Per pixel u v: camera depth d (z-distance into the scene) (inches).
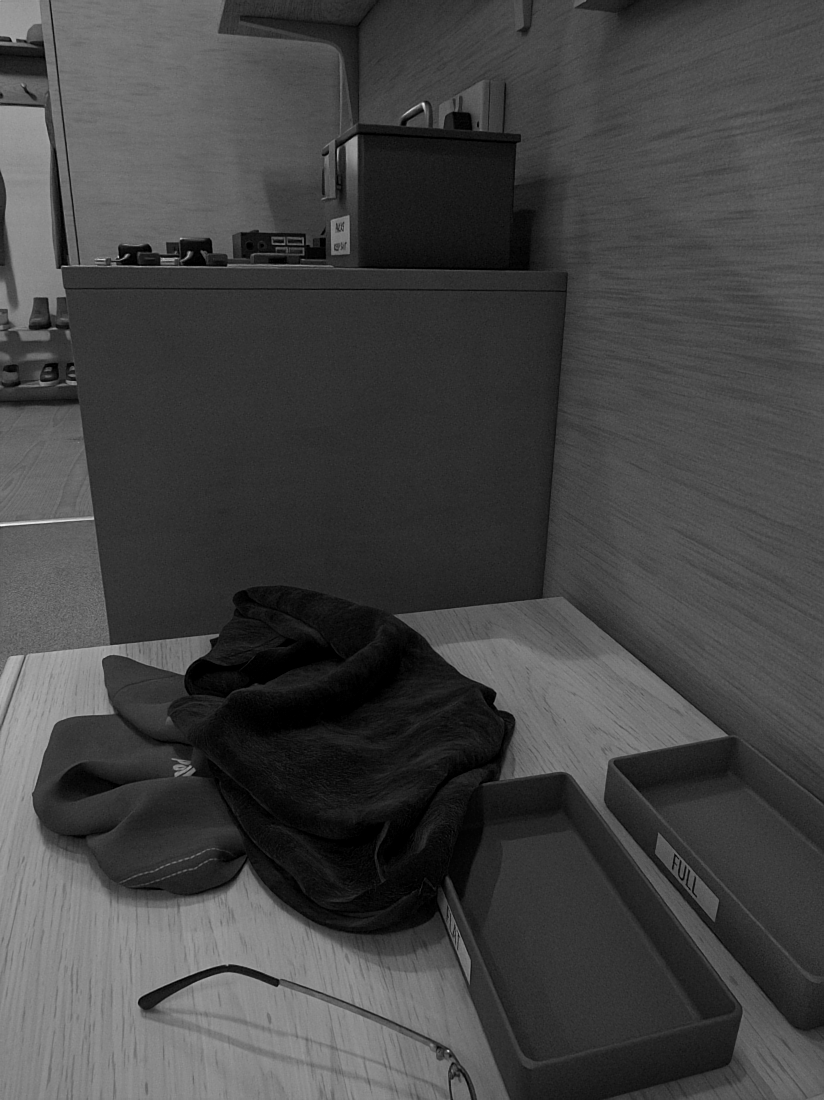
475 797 17.26
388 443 29.54
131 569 28.40
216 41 58.28
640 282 24.87
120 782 17.63
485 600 33.09
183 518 28.31
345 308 27.41
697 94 21.44
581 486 29.73
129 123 58.51
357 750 18.60
